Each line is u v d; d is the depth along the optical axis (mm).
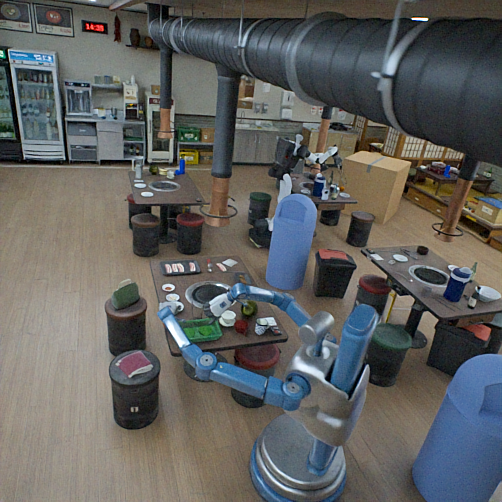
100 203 6296
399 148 8453
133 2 3443
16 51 6635
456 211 3490
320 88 1245
